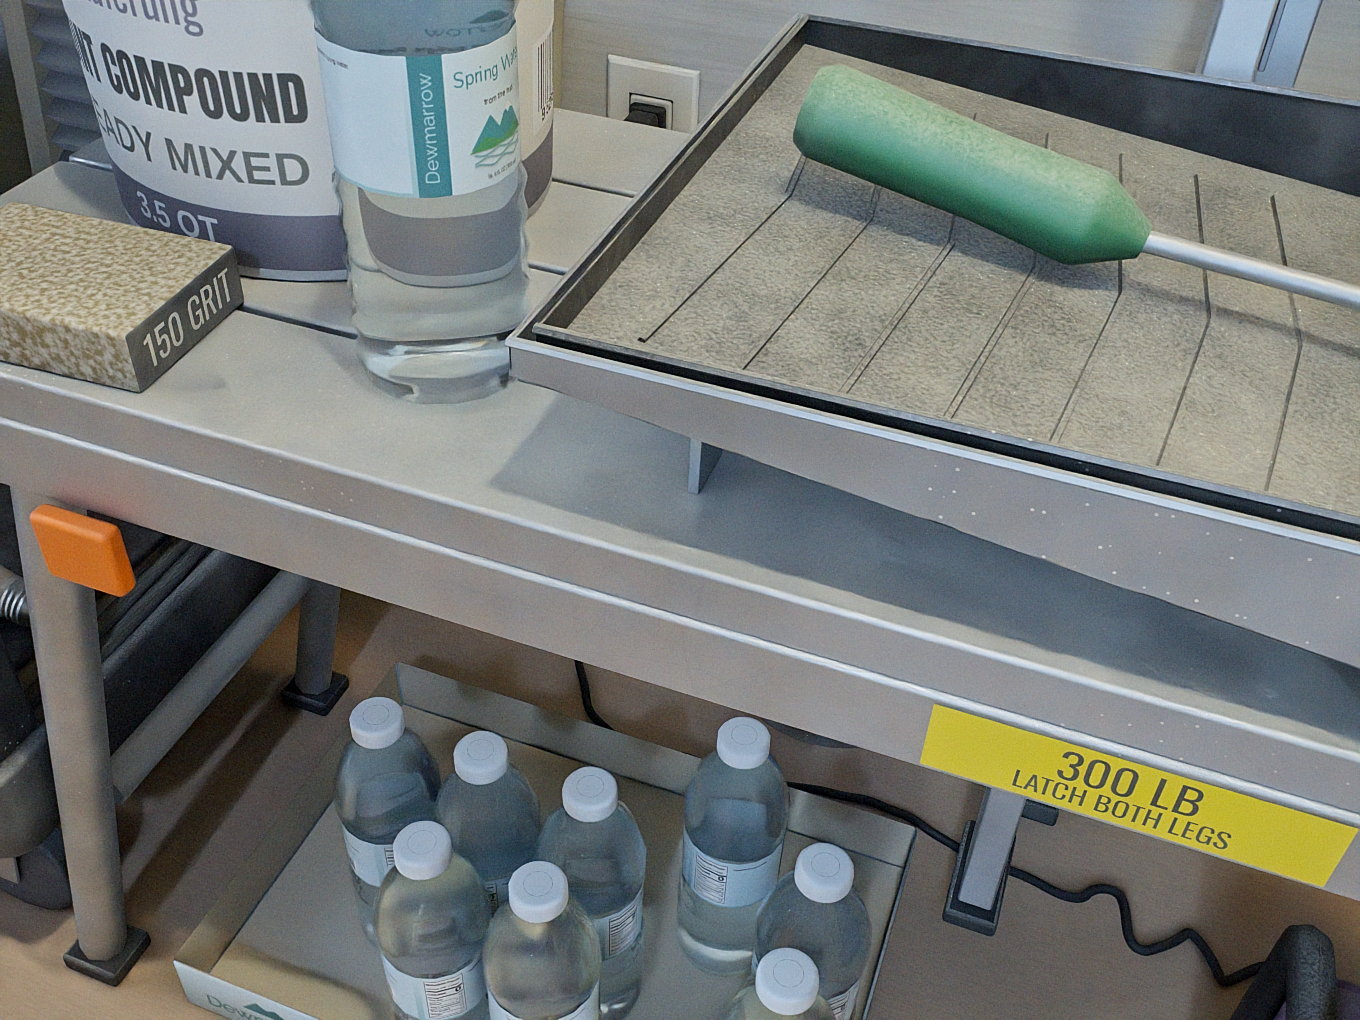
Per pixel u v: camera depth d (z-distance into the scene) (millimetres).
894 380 398
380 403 459
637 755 937
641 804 937
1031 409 396
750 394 355
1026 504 344
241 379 467
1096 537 342
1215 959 856
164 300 459
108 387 460
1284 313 459
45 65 1094
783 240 452
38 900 847
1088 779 388
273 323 496
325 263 513
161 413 450
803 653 402
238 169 486
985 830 792
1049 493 339
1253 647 381
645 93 939
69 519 486
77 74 1093
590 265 404
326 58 386
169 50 460
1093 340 430
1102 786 388
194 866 890
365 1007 812
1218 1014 833
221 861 894
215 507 462
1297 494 382
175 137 485
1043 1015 828
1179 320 446
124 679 770
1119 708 370
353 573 457
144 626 785
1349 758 352
